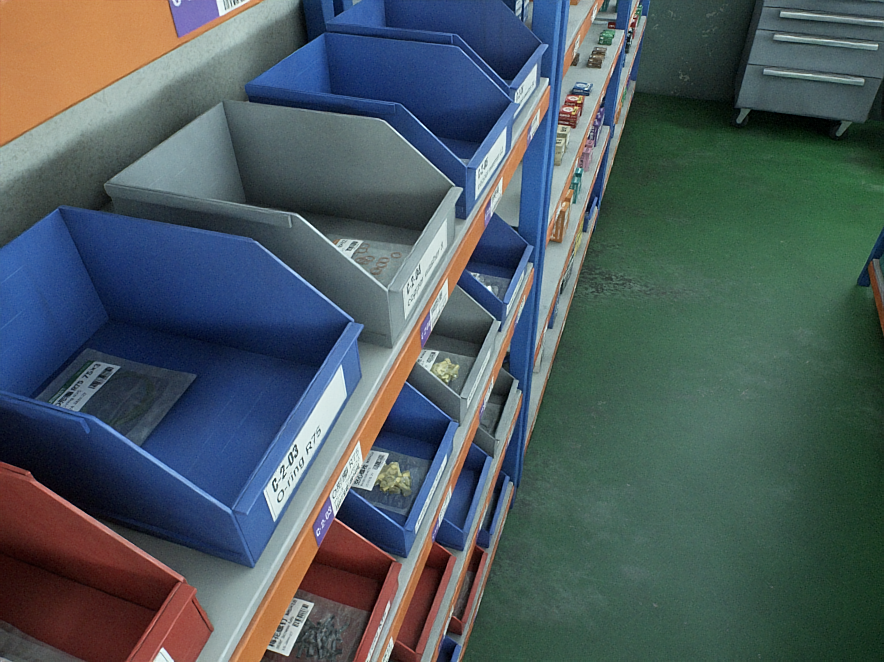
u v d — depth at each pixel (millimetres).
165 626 349
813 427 2151
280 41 1122
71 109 748
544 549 1844
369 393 565
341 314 531
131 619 416
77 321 599
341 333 546
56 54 205
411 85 887
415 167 693
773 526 1882
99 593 429
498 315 1163
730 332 2504
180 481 392
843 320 2545
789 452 2077
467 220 767
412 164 692
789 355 2405
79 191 784
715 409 2217
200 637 399
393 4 1062
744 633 1655
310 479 500
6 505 382
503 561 1819
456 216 768
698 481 2003
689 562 1805
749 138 3724
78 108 757
